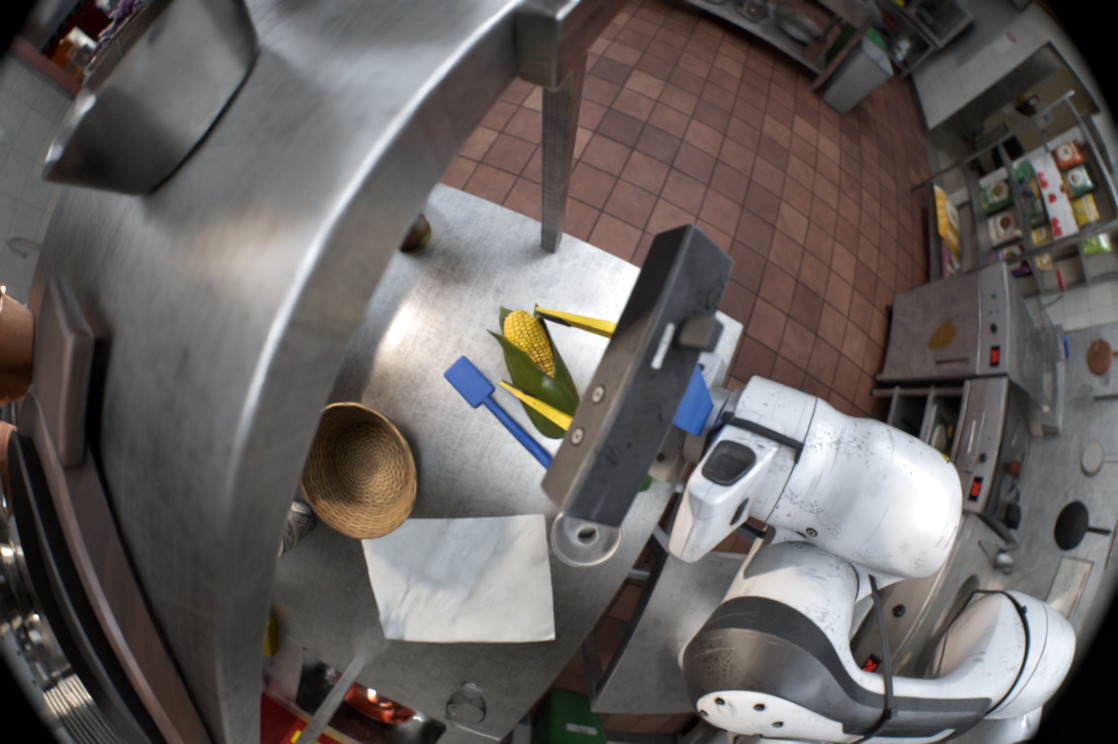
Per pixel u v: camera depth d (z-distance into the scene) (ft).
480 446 1.738
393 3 0.222
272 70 0.216
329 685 1.979
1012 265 2.373
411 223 0.298
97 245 0.202
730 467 0.522
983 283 2.396
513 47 0.270
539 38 0.250
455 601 1.660
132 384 0.190
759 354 4.764
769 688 0.315
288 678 1.561
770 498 0.543
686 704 1.675
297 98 0.211
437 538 1.692
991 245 3.004
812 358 4.772
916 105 5.473
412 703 1.582
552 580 1.682
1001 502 1.667
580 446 0.431
